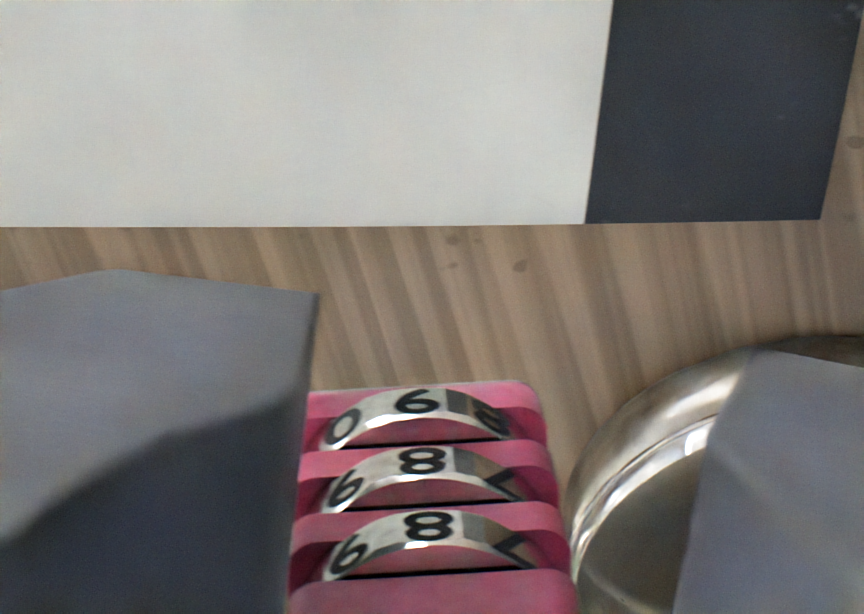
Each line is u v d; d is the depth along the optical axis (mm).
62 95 299
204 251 319
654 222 314
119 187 309
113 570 98
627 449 331
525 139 304
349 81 298
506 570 144
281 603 131
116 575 99
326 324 327
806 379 125
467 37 294
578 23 293
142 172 307
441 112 301
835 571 93
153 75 297
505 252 320
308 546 149
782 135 305
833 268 323
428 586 143
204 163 306
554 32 294
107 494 96
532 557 146
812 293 325
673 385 331
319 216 312
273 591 114
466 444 158
